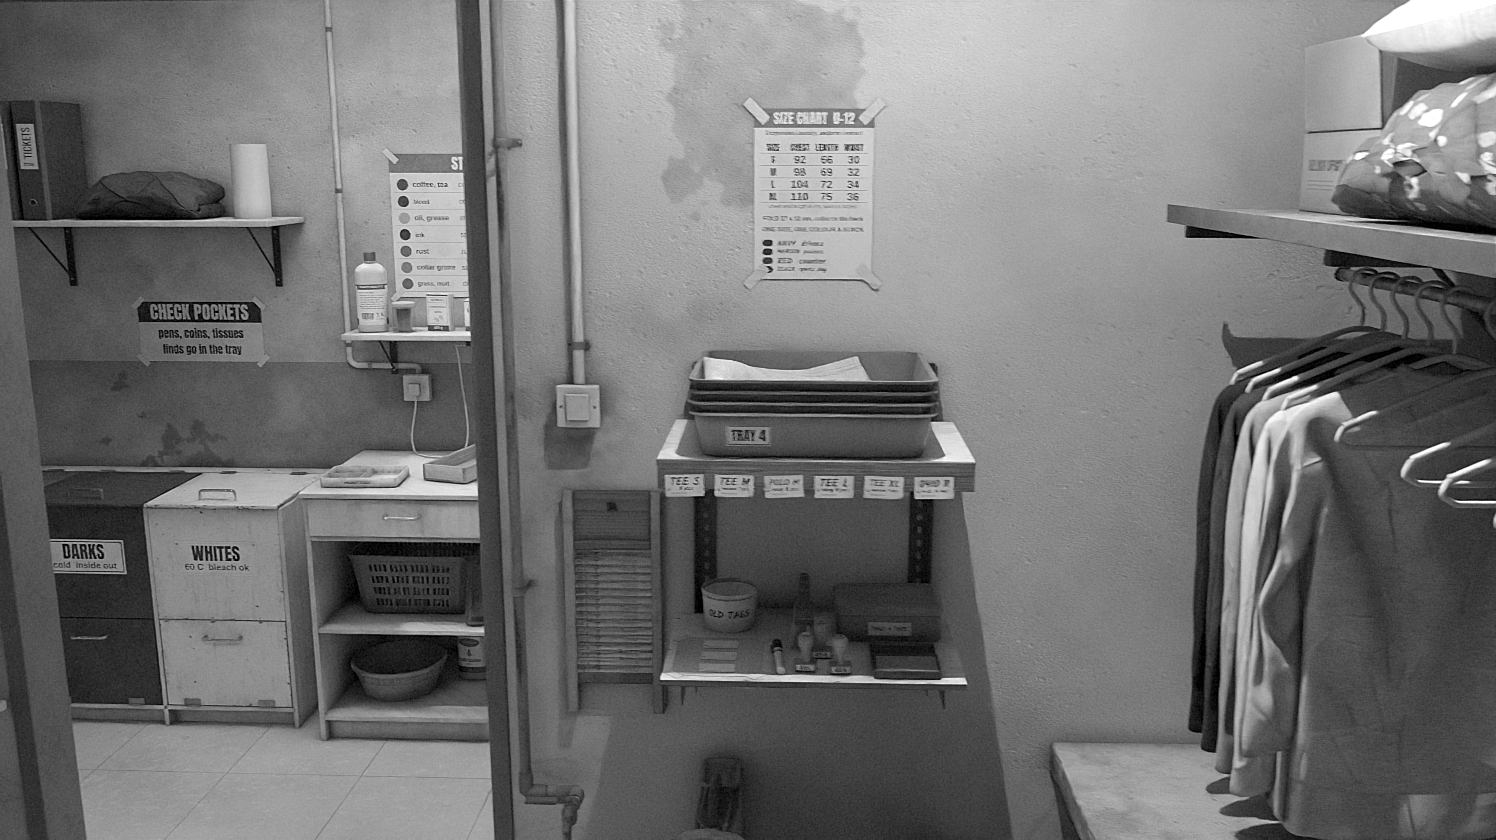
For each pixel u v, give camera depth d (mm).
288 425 4230
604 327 2285
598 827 2493
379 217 4075
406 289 4118
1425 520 1790
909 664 2074
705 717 2436
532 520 2366
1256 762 1943
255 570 3852
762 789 2463
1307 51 1977
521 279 2272
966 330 2264
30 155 3790
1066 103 2176
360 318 3985
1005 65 2167
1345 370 1895
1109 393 2278
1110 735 2415
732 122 2202
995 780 2443
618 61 2188
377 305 3985
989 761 2435
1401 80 1727
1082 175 2200
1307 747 1852
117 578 3874
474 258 2262
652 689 2428
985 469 2315
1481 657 1843
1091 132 2185
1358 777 1862
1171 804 2186
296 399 4210
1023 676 2396
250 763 3725
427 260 4096
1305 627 1824
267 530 3824
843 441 1965
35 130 3774
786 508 2344
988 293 2249
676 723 2441
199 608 3885
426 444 4227
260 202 3927
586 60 2189
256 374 4197
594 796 2479
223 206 4037
